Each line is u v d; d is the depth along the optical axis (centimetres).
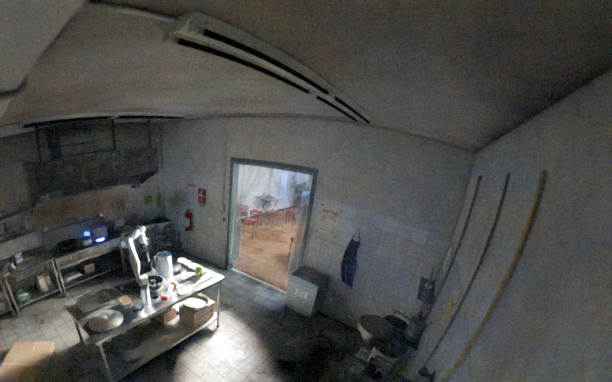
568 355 22.1
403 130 211.0
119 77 126.5
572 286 24.5
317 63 90.8
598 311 15.8
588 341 17.2
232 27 62.7
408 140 221.3
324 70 98.9
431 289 246.8
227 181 438.3
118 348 312.8
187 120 432.7
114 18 51.8
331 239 353.8
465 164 184.8
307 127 301.0
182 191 527.3
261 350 344.2
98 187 442.7
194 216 534.8
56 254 410.7
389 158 248.3
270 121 332.2
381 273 319.1
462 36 27.6
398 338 264.5
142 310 263.2
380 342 185.1
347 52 69.3
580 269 22.1
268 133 344.3
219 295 350.3
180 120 443.5
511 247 65.1
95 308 269.2
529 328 40.8
